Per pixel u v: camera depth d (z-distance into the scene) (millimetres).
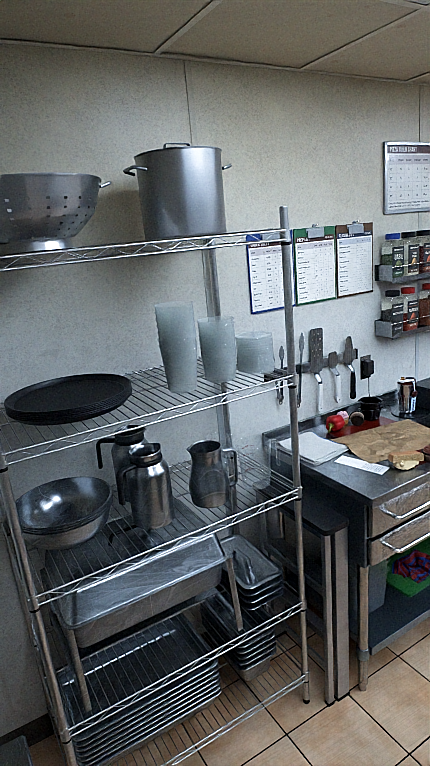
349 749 1732
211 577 1629
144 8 1271
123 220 1653
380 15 1438
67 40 1420
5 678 1754
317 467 1886
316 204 2052
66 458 1713
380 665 2058
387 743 1739
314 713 1879
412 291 2338
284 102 1880
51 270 1567
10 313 1529
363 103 2076
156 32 1423
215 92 1730
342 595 1796
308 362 2177
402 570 2279
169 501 1498
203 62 1686
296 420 1590
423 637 2179
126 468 1424
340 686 1904
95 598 1419
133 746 1618
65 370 1652
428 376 2665
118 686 1737
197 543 1579
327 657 1836
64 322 1619
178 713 1665
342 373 2323
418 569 2277
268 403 2128
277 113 1874
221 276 1888
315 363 2198
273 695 1800
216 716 1904
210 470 1551
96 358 1699
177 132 1688
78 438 1722
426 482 1816
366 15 1432
